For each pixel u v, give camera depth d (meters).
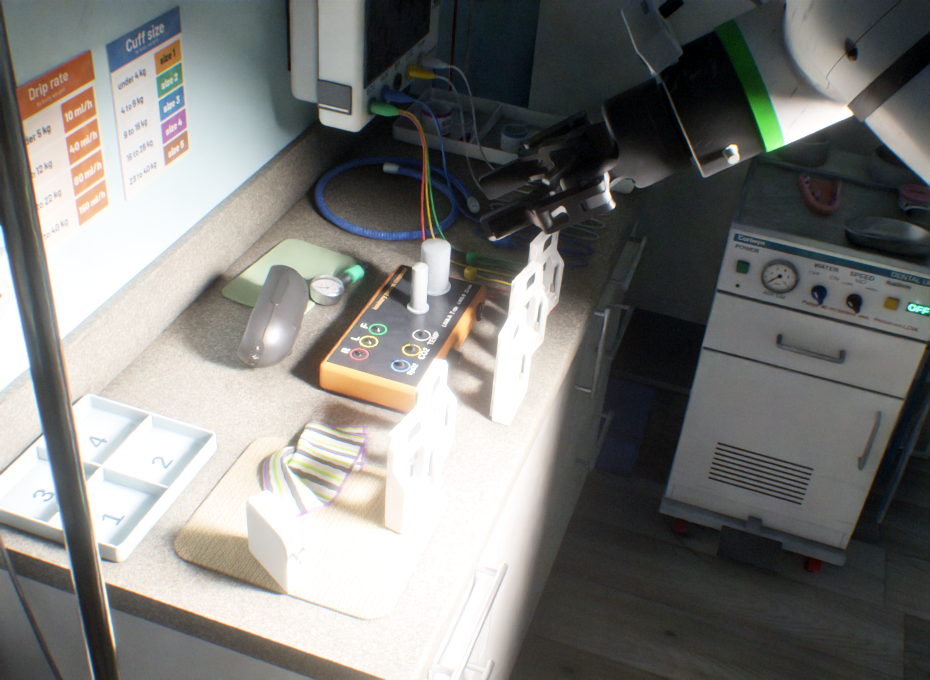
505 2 2.572
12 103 0.477
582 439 2.211
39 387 0.562
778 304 2.058
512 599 1.794
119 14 1.238
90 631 0.674
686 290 2.765
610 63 2.509
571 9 2.471
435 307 1.502
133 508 1.207
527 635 2.248
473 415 1.394
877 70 0.654
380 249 1.699
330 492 1.252
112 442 1.290
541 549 2.009
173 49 1.357
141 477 1.247
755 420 2.212
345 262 1.653
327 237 1.714
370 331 1.443
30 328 0.541
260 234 1.692
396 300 1.507
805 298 2.029
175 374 1.408
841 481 2.224
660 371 2.923
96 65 1.221
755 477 2.289
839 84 0.686
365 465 1.297
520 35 2.604
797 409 2.165
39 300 0.533
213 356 1.445
